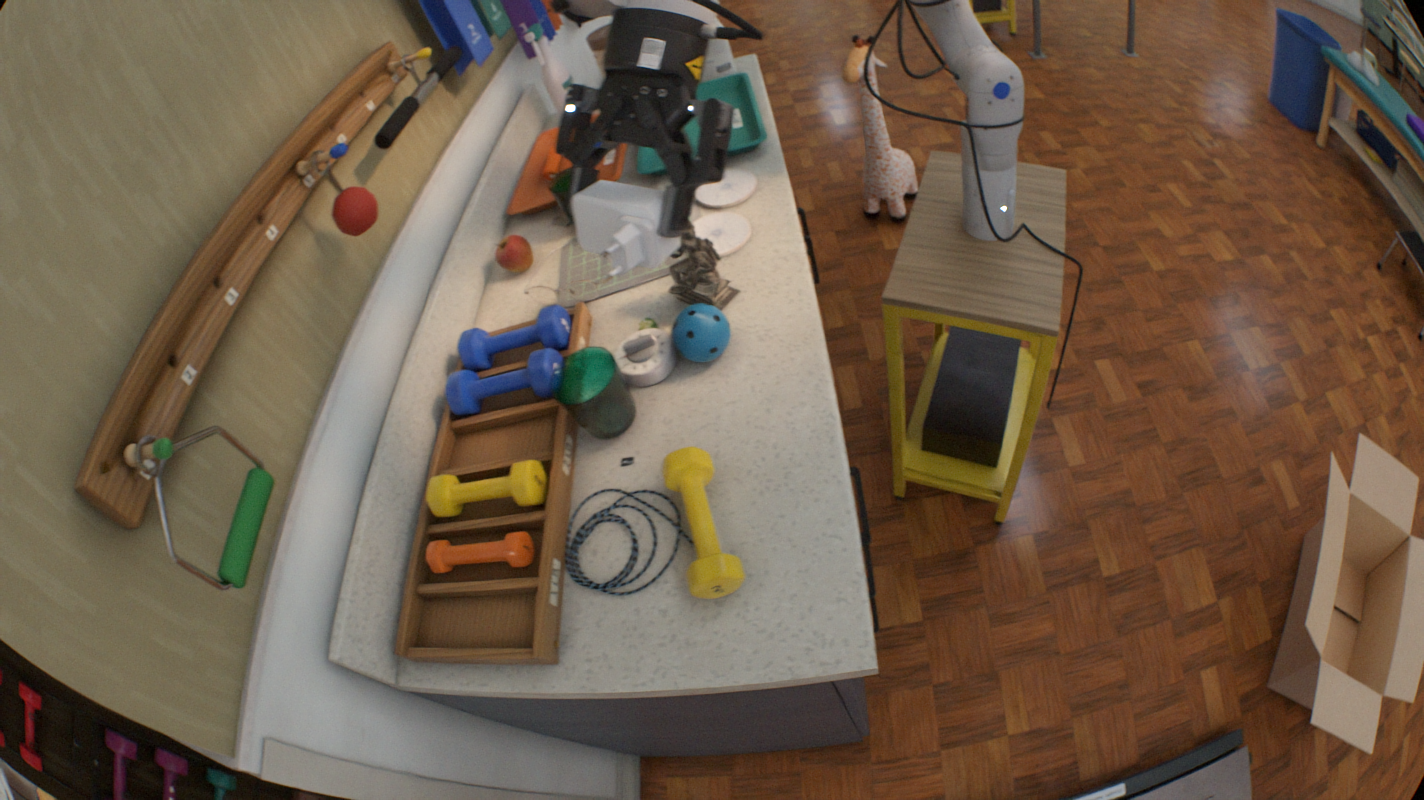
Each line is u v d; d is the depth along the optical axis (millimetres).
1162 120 2006
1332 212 1426
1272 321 1327
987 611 1225
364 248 742
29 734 346
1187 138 1899
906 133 2340
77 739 510
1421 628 442
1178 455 1250
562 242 996
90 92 273
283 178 541
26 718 360
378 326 748
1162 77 2208
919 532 1387
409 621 610
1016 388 1359
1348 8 2366
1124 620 1091
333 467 625
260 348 542
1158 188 1782
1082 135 2064
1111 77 2286
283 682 468
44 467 253
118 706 268
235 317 507
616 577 607
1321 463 1037
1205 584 1048
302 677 496
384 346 756
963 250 930
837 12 3397
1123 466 1296
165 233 409
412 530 701
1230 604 991
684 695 550
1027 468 1387
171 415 380
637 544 622
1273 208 1552
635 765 1223
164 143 394
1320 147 1622
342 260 695
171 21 361
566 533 653
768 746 1074
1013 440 1287
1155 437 1302
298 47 592
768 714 681
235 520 408
